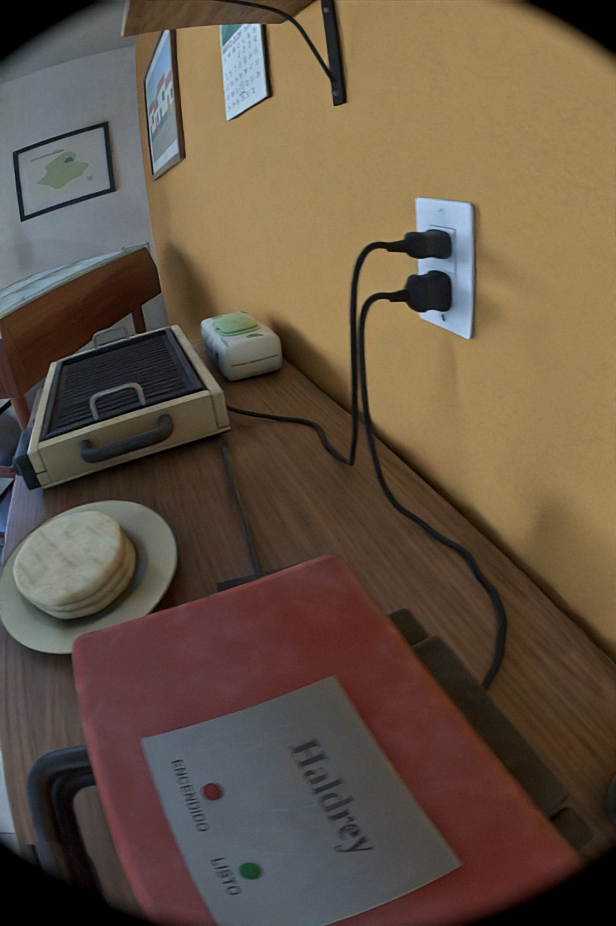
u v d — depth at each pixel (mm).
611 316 224
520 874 99
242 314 786
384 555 391
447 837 125
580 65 146
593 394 259
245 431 585
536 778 150
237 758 167
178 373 615
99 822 191
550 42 151
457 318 361
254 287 871
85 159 2023
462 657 296
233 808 145
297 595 250
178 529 439
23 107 1621
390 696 191
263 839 131
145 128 1829
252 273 856
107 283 1389
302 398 646
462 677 209
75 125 1869
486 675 280
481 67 214
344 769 160
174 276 1953
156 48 1097
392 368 497
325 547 406
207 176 960
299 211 577
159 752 168
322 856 123
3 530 1475
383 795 147
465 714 190
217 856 123
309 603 244
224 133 752
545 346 287
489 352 346
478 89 230
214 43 629
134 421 507
